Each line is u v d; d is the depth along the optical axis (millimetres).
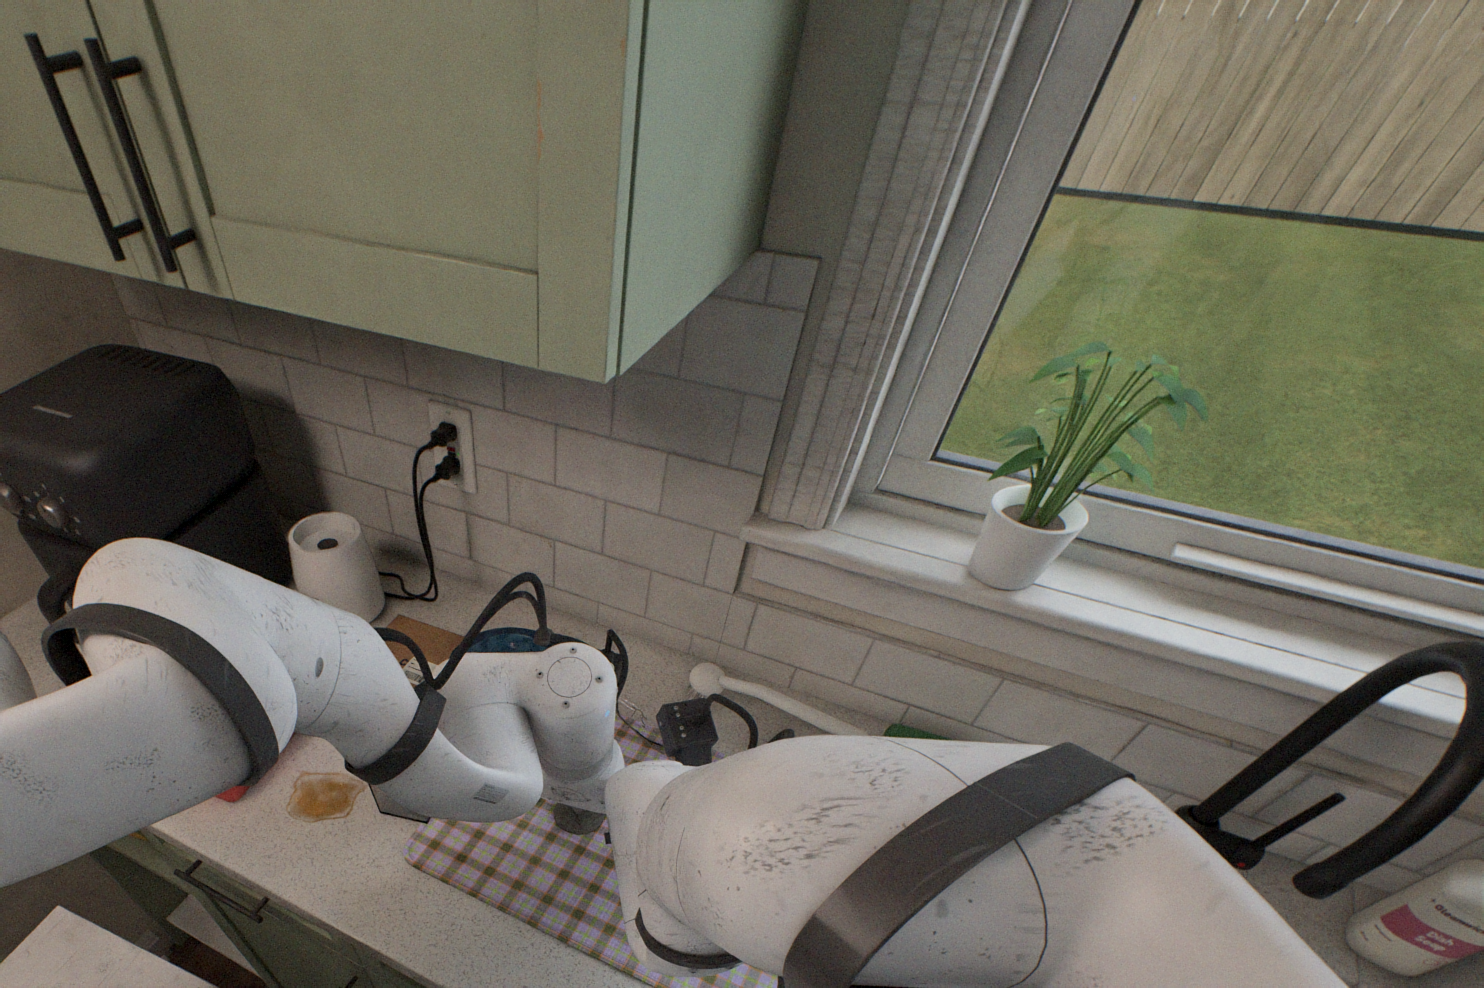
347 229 532
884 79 552
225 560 1025
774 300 683
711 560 919
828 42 553
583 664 545
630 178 433
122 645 312
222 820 898
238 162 536
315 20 445
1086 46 537
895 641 875
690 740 600
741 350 727
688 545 920
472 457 983
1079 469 677
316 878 845
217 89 505
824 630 910
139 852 1379
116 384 908
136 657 300
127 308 1110
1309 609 708
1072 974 207
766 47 511
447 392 934
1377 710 654
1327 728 636
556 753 605
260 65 479
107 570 339
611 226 439
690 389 780
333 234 540
